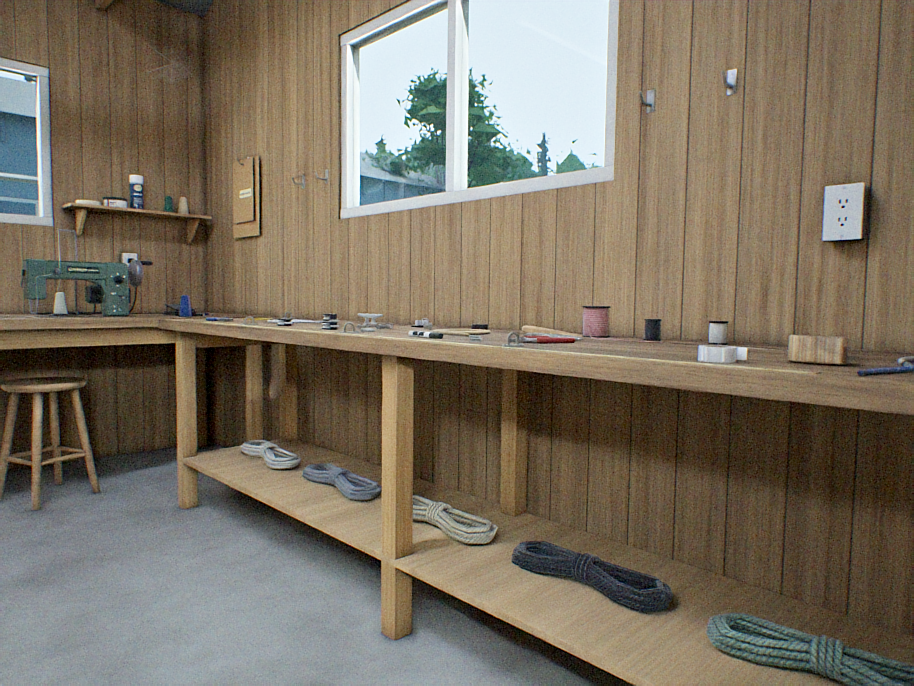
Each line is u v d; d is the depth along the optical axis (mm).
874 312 1382
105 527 2446
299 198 3052
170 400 3731
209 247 3800
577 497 1962
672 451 1731
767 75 1520
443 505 1880
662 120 1715
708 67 1620
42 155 3227
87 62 3331
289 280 3149
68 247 3318
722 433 1631
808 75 1457
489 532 1755
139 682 1470
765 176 1532
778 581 1547
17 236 3160
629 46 1776
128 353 3554
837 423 1442
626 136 1794
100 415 3471
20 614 1775
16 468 3213
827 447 1459
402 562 1629
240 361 3566
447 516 1837
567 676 1514
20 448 3220
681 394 1706
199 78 3742
